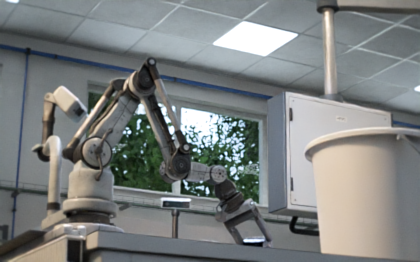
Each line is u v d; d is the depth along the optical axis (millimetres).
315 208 2974
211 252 1277
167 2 6835
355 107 3184
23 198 7131
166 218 7720
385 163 1626
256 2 6823
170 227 5232
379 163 1628
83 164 1709
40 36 7521
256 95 8461
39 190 7017
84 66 7732
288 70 8260
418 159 1645
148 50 7820
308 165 3004
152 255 1240
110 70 7848
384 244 1593
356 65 8107
